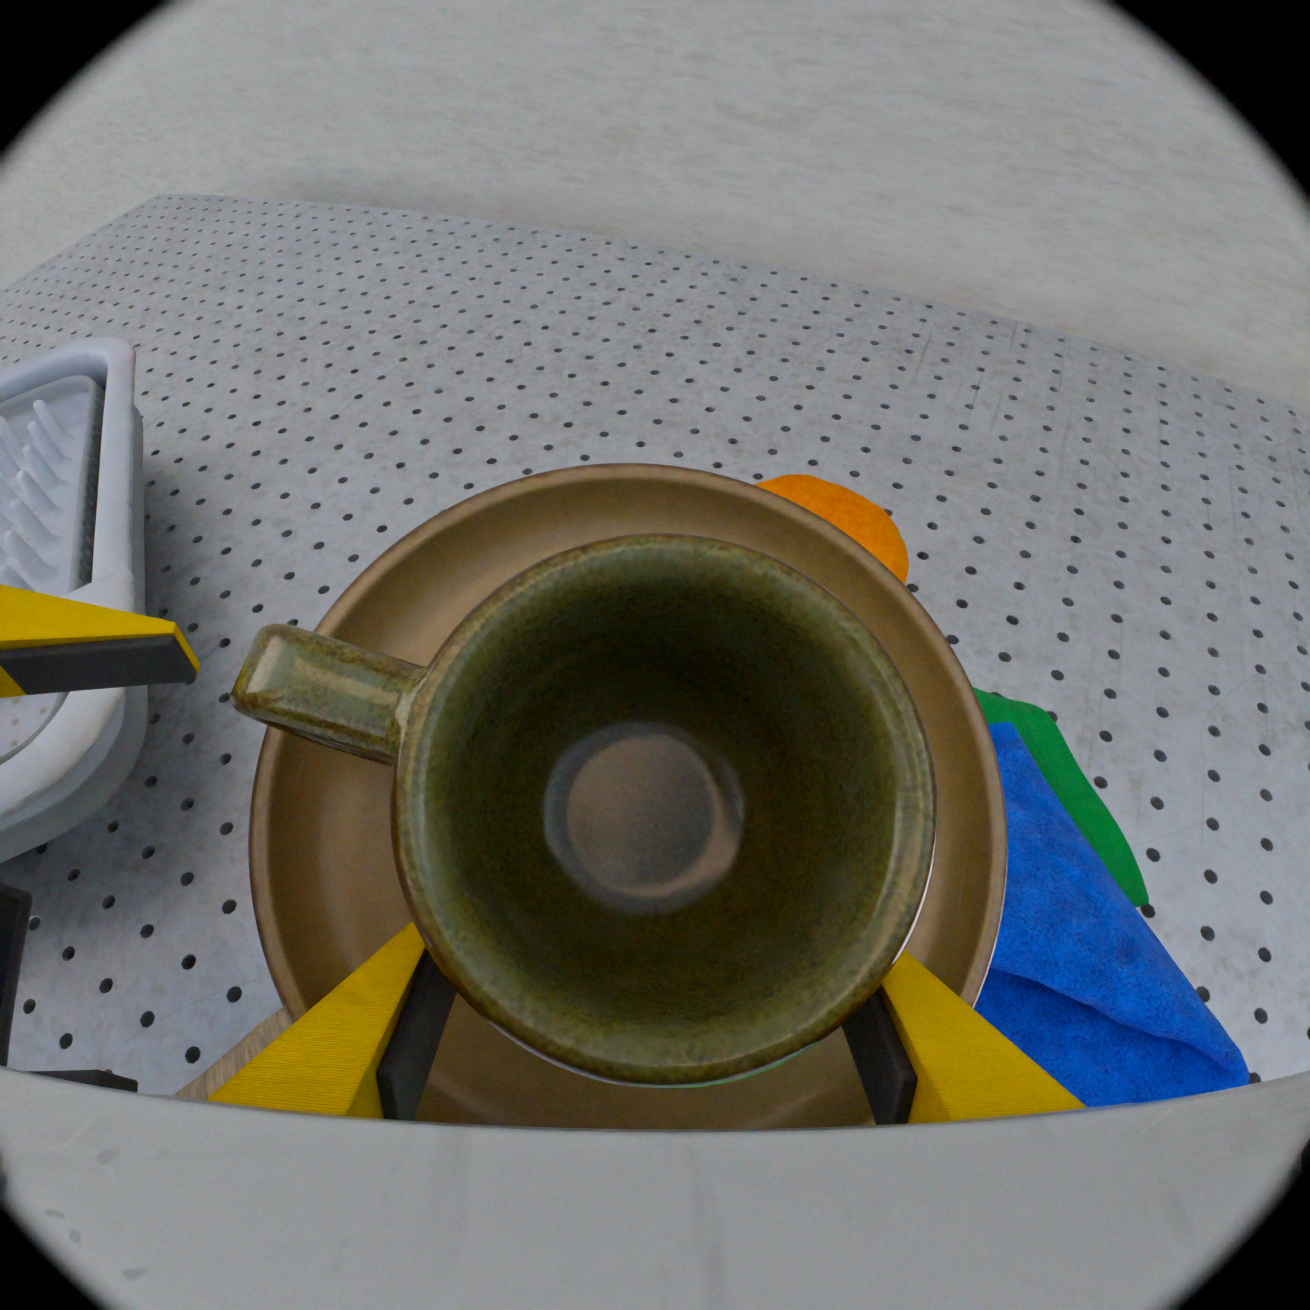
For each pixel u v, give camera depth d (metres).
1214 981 0.240
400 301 0.553
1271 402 0.455
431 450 0.435
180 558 0.388
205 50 0.717
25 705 0.281
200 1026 0.244
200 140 0.831
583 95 0.617
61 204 1.038
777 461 0.417
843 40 0.499
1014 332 0.502
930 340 0.495
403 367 0.493
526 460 0.425
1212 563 0.362
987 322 0.510
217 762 0.310
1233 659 0.325
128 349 0.395
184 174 0.888
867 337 0.497
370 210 0.679
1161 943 0.230
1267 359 0.520
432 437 0.442
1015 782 0.263
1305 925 0.248
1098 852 0.270
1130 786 0.288
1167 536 0.375
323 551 0.386
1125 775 0.291
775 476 0.410
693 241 0.686
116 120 0.850
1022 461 0.413
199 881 0.277
